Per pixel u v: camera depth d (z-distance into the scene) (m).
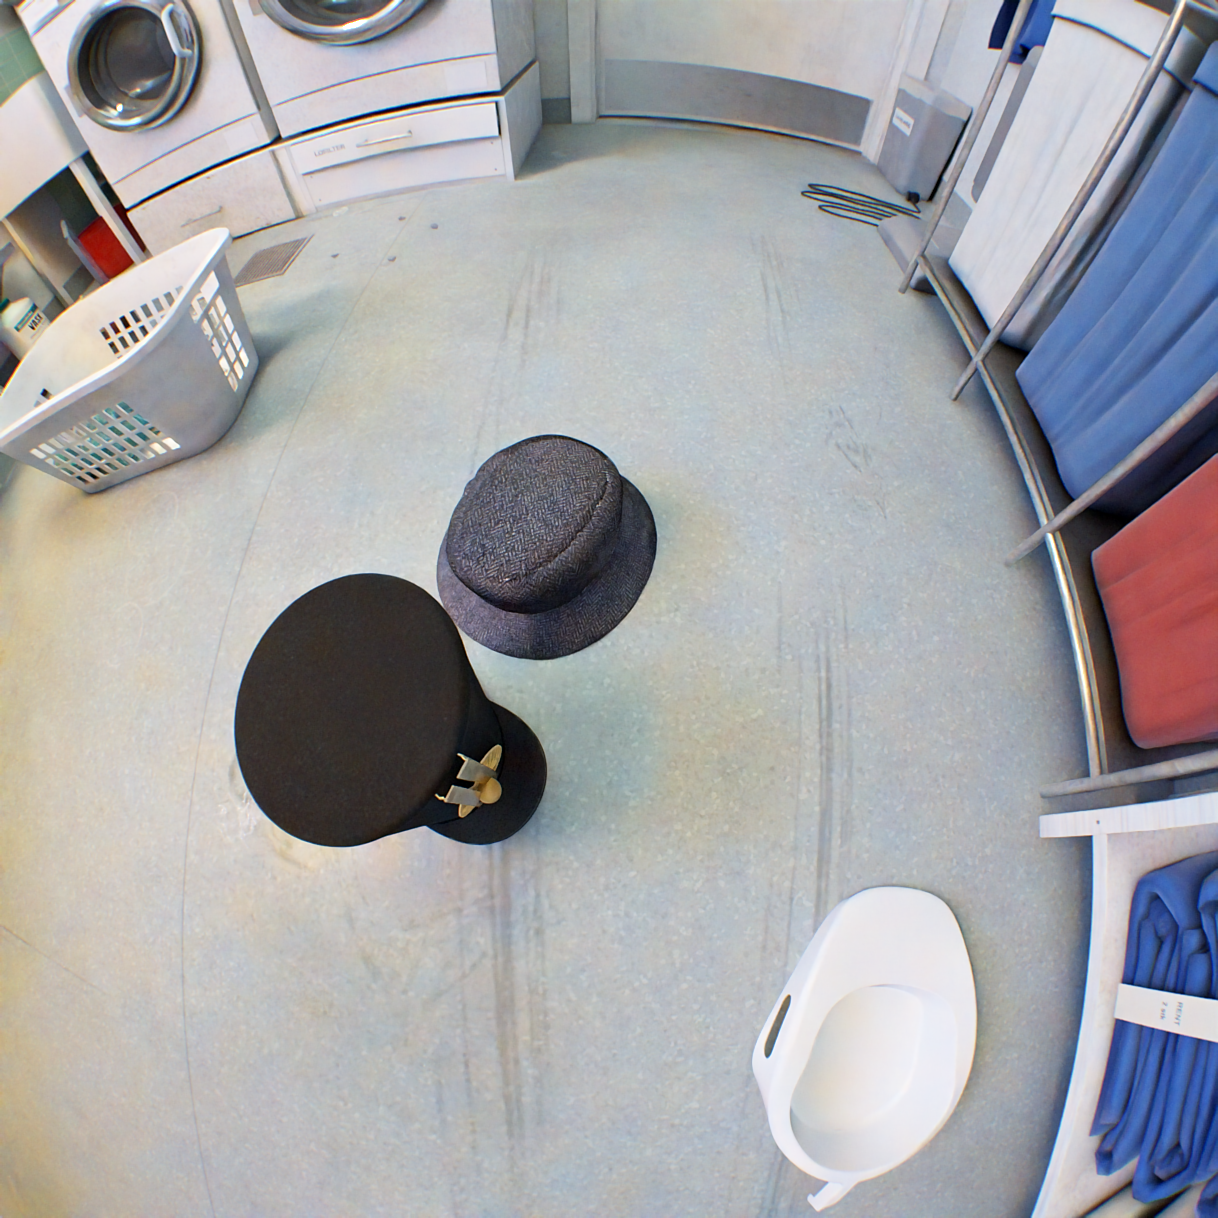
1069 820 0.467
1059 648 0.596
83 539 0.663
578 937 0.500
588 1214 0.388
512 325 0.769
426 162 0.898
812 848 0.526
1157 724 0.375
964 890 0.503
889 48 0.734
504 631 0.578
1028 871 0.504
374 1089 0.436
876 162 1.121
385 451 0.686
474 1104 0.436
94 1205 0.279
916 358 0.768
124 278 0.540
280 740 0.348
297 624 0.381
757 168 1.032
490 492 0.527
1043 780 0.540
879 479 0.674
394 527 0.645
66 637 0.603
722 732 0.566
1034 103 0.311
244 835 0.523
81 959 0.447
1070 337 0.451
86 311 0.554
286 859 0.517
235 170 0.770
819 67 0.878
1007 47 0.268
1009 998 0.454
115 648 0.596
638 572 0.610
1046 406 0.537
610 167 1.004
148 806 0.527
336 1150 0.403
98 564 0.644
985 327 0.655
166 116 0.522
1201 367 0.256
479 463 0.675
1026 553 0.590
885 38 0.703
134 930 0.472
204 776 0.543
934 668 0.587
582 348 0.747
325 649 0.371
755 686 0.581
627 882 0.518
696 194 0.949
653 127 1.139
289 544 0.641
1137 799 0.522
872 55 0.779
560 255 0.842
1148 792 0.524
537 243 0.860
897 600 0.615
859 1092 0.427
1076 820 0.454
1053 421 0.532
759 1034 0.463
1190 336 0.255
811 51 0.828
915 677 0.584
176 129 0.585
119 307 0.585
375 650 0.366
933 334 0.799
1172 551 0.351
